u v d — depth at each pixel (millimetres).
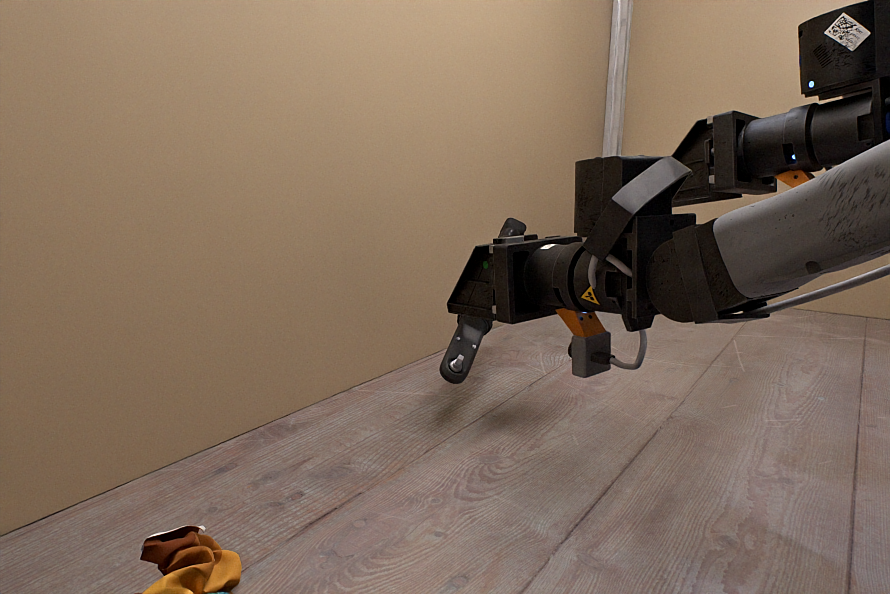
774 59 1028
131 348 462
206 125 488
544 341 865
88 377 440
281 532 411
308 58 563
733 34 1056
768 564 383
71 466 439
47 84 394
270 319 568
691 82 1109
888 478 491
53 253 410
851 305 1029
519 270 530
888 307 1000
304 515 430
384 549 393
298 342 601
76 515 433
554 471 494
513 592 354
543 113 969
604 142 1194
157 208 464
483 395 658
